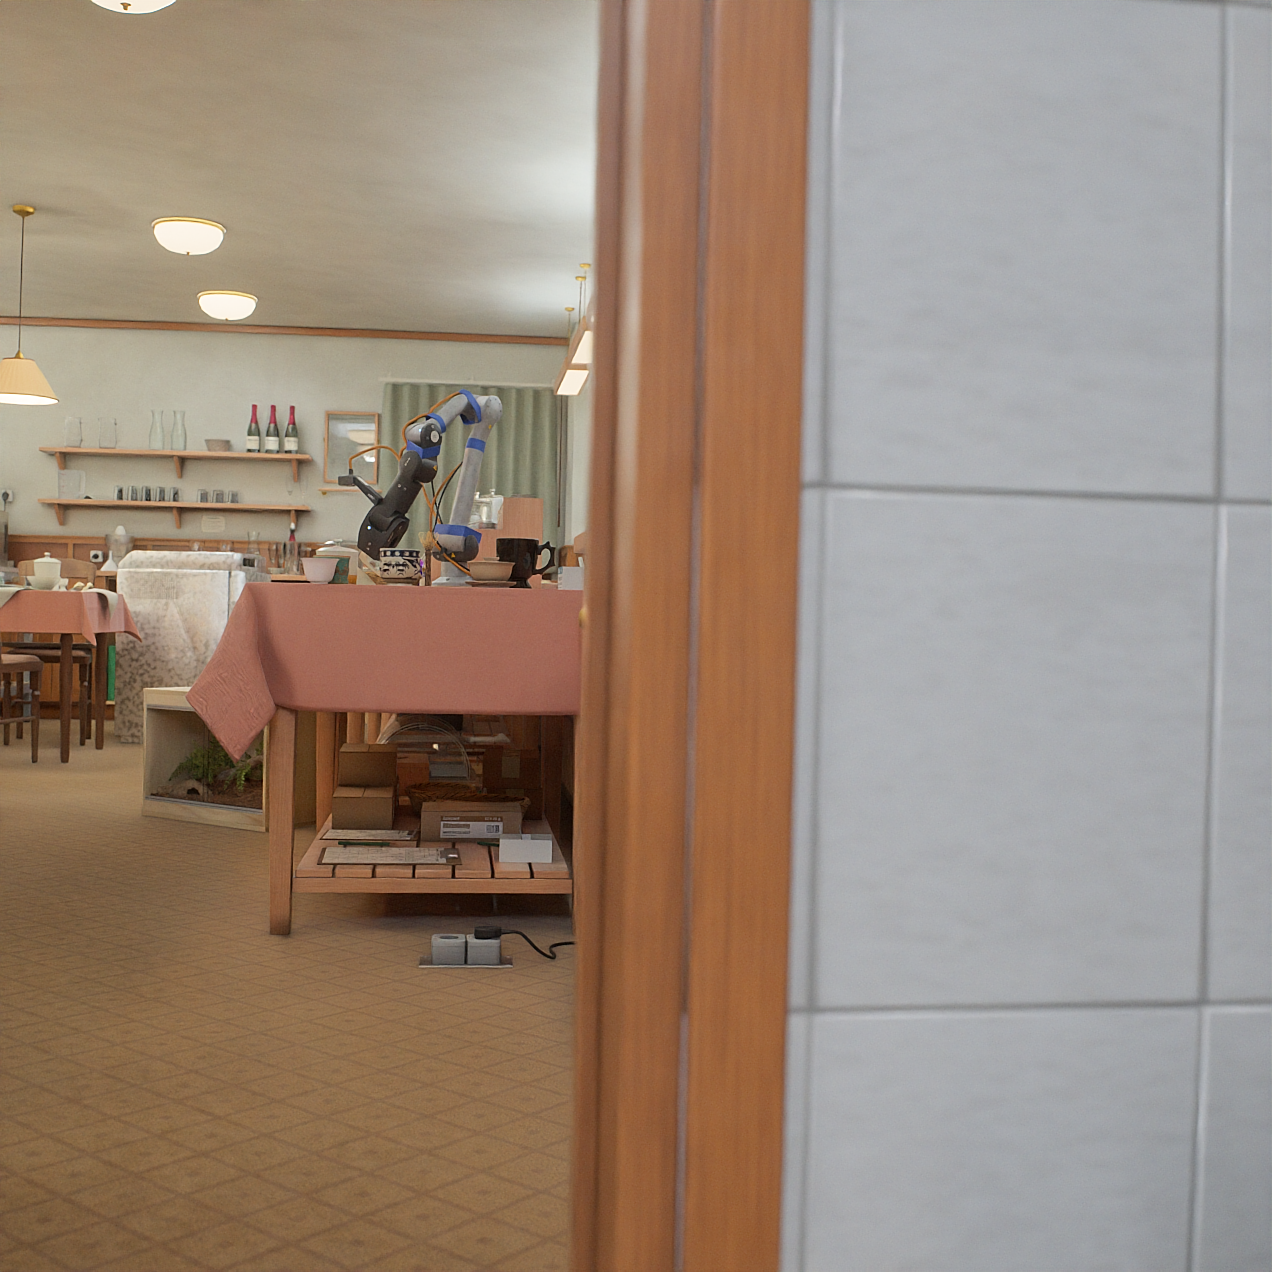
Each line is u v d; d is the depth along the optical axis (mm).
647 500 713
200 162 6073
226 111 5436
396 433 9646
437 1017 2586
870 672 729
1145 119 742
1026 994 741
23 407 9454
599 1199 802
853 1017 731
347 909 3505
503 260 7701
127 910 3418
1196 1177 755
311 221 6987
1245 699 752
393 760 4060
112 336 9512
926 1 728
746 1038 710
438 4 4437
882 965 732
